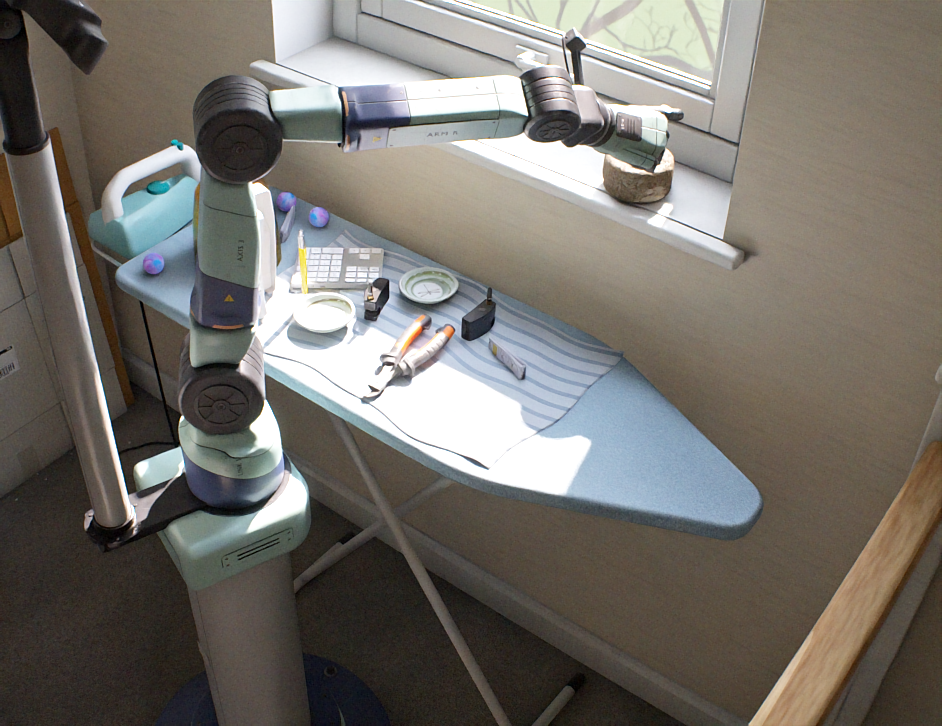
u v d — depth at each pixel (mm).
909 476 1482
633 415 1687
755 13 1606
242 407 1531
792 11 1403
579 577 2276
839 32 1378
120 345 3002
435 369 1751
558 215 1827
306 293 1851
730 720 2198
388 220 2086
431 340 1763
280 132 1306
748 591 1994
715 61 1702
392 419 1662
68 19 1114
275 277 1866
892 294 1521
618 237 1774
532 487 1570
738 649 2089
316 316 1828
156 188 2009
